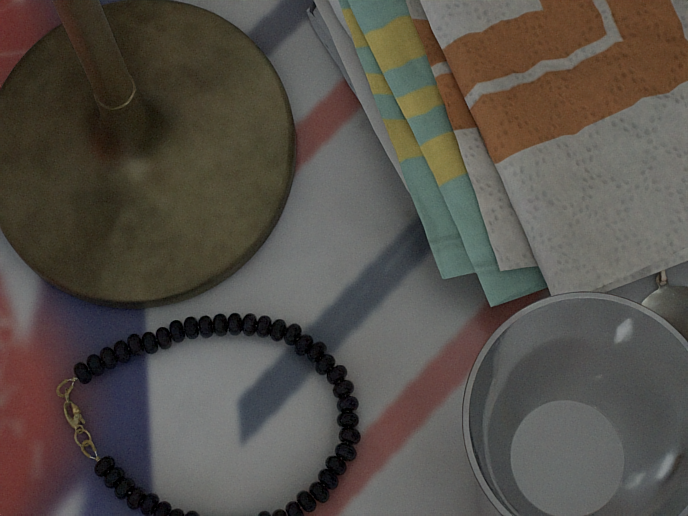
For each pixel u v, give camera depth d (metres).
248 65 0.388
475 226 0.364
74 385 0.372
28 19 0.405
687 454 0.290
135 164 0.371
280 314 0.376
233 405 0.368
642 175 0.369
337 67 0.397
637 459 0.312
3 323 0.378
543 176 0.361
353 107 0.393
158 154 0.373
